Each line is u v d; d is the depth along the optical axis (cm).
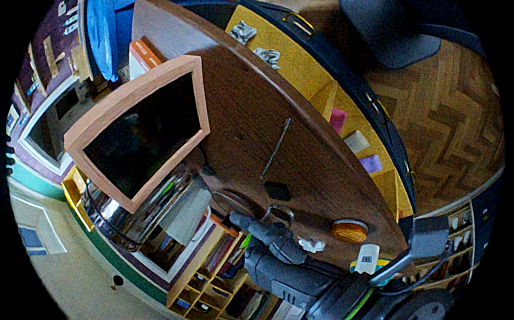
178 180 27.5
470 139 30.8
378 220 19.1
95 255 122.9
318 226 29.7
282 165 22.5
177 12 13.3
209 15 29.9
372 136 40.7
